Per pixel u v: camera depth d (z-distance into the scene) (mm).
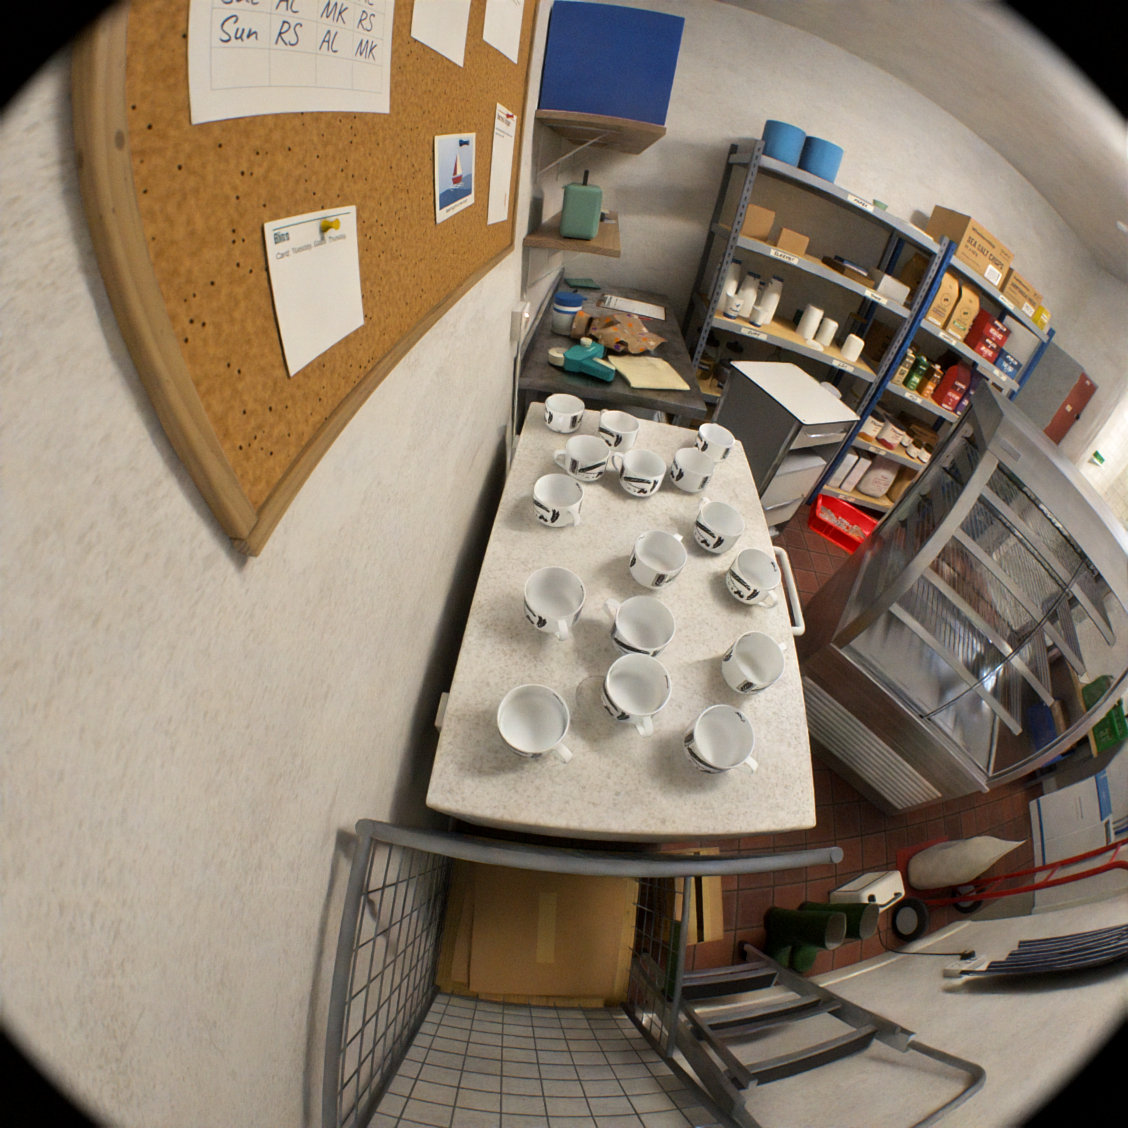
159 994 80
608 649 698
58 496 84
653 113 553
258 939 199
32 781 62
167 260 94
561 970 823
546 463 963
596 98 537
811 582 1988
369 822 365
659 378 1226
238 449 186
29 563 73
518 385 1170
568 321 1328
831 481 2224
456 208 379
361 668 438
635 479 879
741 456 1085
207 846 172
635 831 525
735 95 968
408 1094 310
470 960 817
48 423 71
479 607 719
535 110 557
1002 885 943
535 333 1268
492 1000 827
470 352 661
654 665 627
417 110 211
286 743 284
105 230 56
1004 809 1206
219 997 128
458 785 540
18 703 63
